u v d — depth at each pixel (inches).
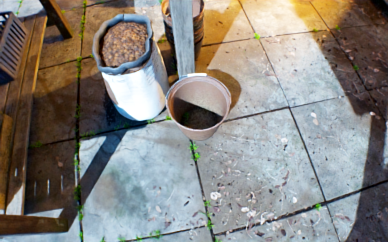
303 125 50.82
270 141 49.18
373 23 65.81
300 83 55.64
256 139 49.57
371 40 62.54
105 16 67.33
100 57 37.03
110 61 36.90
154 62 40.36
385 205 42.56
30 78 46.15
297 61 58.63
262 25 64.41
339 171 46.02
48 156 48.25
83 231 41.64
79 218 42.52
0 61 41.87
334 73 57.07
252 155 48.07
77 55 60.66
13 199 35.15
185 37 39.46
